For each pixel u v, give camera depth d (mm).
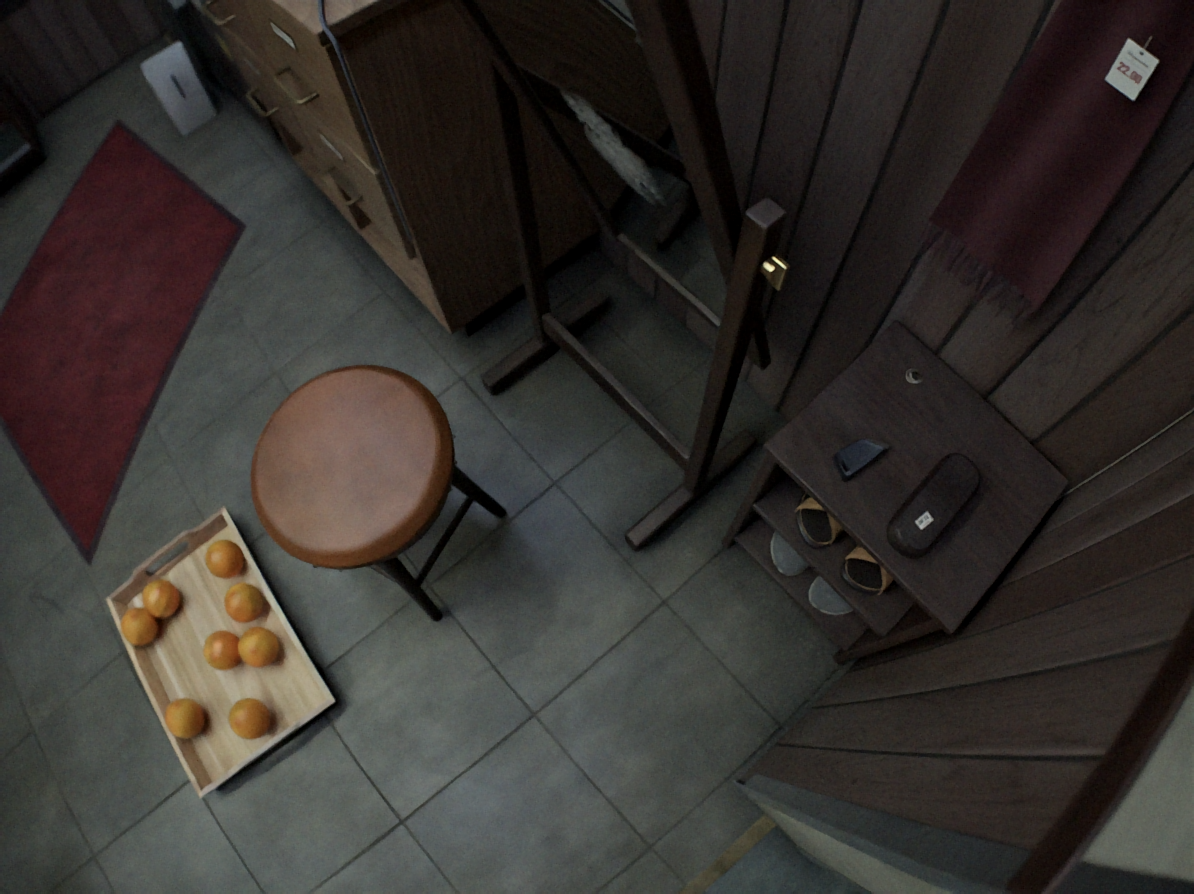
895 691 863
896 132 769
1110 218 600
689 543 1391
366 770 1224
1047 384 817
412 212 1156
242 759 1218
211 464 1494
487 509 1356
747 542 1285
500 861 1152
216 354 1617
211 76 2106
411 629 1336
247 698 1218
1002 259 673
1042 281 649
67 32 1964
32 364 1634
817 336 1194
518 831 1175
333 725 1259
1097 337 705
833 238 994
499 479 1459
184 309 1674
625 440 1486
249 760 1168
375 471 992
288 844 1162
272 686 1279
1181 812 232
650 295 1627
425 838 1171
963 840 389
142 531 1432
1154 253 578
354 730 1255
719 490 1434
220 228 1784
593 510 1425
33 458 1513
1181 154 490
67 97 2147
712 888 1120
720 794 1191
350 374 1065
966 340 898
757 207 657
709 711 1255
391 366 1580
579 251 1663
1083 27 442
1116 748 316
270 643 1258
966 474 849
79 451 1516
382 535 959
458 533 1414
